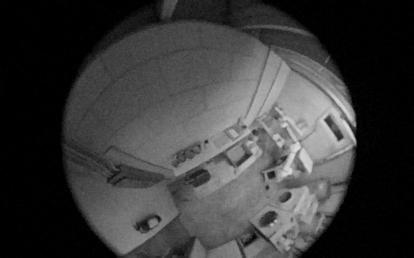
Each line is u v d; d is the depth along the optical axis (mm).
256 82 513
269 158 1989
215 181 1092
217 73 326
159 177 819
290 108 985
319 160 472
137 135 339
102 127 143
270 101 1084
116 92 127
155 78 204
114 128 204
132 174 418
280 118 1097
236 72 361
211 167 1221
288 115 1102
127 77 124
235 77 394
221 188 1693
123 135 268
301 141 951
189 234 952
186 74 263
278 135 1451
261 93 706
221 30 117
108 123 164
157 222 539
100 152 175
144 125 331
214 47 193
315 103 406
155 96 265
